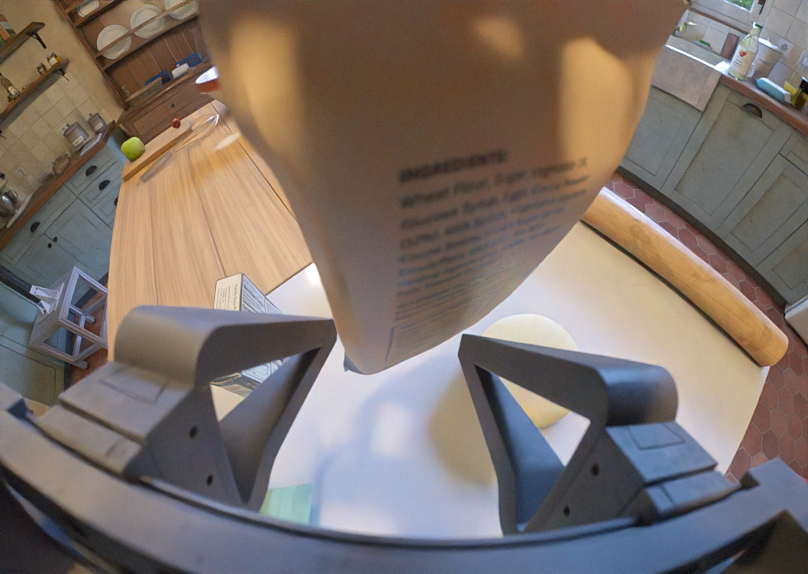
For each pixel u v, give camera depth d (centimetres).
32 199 114.8
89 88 118.9
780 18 45.8
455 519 21.5
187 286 39.3
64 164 116.1
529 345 8.0
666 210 143.9
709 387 22.4
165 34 131.0
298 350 7.8
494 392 8.9
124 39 113.3
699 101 86.9
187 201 51.7
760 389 20.4
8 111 76.4
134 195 60.5
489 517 21.2
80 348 152.5
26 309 118.4
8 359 90.3
